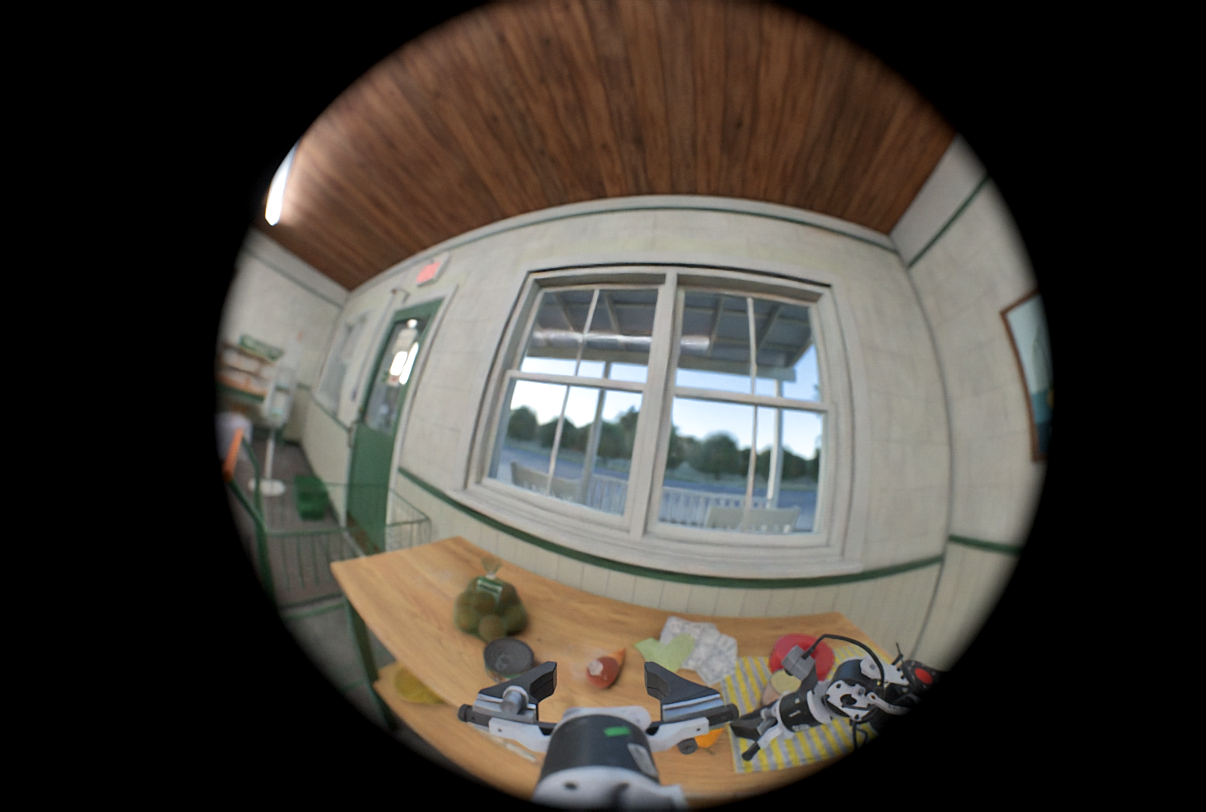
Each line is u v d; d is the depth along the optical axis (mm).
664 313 929
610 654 329
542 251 1156
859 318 757
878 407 653
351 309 1910
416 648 192
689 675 295
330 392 1523
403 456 966
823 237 901
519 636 345
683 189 1076
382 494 934
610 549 661
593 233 1129
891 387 656
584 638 393
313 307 1586
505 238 1297
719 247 961
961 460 436
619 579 657
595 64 430
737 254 935
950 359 536
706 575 615
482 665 229
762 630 429
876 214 753
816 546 618
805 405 775
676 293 1041
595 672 260
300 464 1206
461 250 1402
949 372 545
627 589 643
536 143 825
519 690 70
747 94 477
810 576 510
